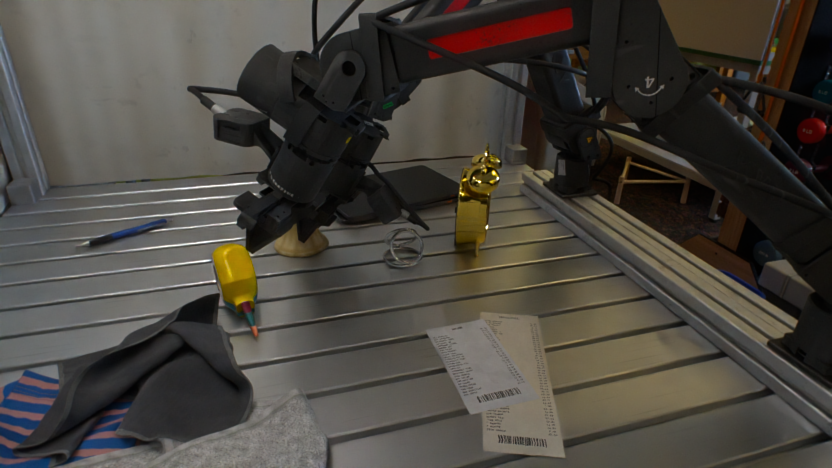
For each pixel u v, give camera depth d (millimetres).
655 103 419
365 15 442
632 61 410
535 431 487
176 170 1046
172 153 1031
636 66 411
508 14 428
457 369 561
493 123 1218
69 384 504
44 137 957
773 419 510
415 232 760
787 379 534
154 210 908
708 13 2763
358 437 487
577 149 864
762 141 1778
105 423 475
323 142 511
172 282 702
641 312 668
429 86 1135
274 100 497
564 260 786
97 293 674
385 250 799
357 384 540
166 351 537
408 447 468
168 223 863
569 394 533
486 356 581
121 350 547
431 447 468
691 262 714
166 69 966
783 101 1714
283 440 444
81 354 567
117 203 930
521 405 516
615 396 532
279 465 416
